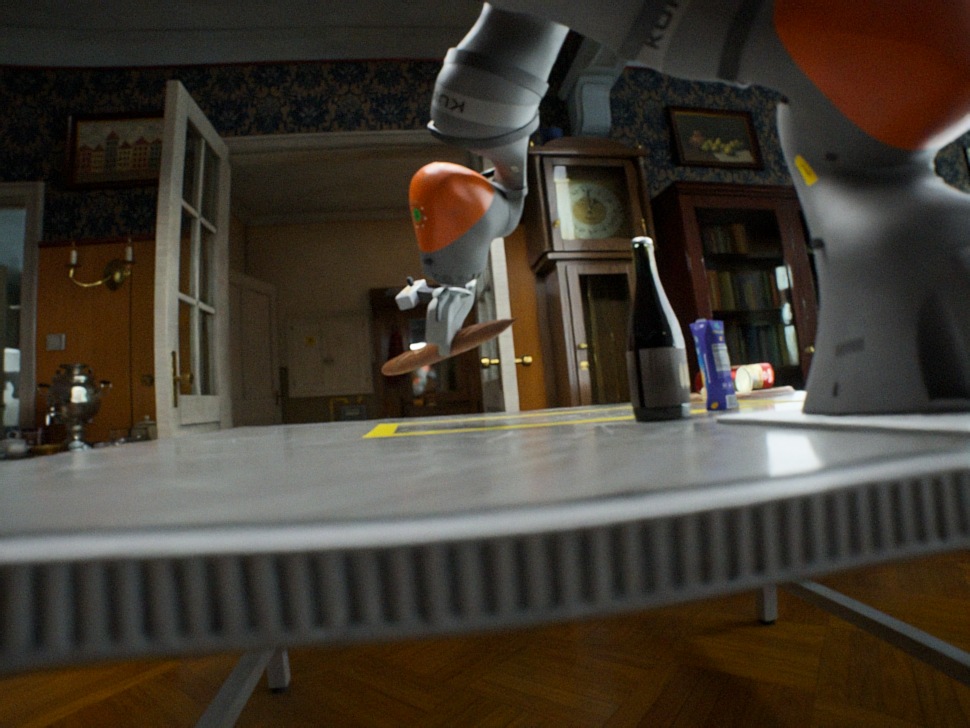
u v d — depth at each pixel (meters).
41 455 1.755
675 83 2.738
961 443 0.271
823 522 0.213
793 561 0.210
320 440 0.730
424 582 0.193
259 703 1.259
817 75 0.423
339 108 2.484
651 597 0.200
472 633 0.228
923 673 1.189
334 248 4.763
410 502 0.249
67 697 1.326
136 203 2.309
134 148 2.333
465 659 1.476
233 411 3.743
